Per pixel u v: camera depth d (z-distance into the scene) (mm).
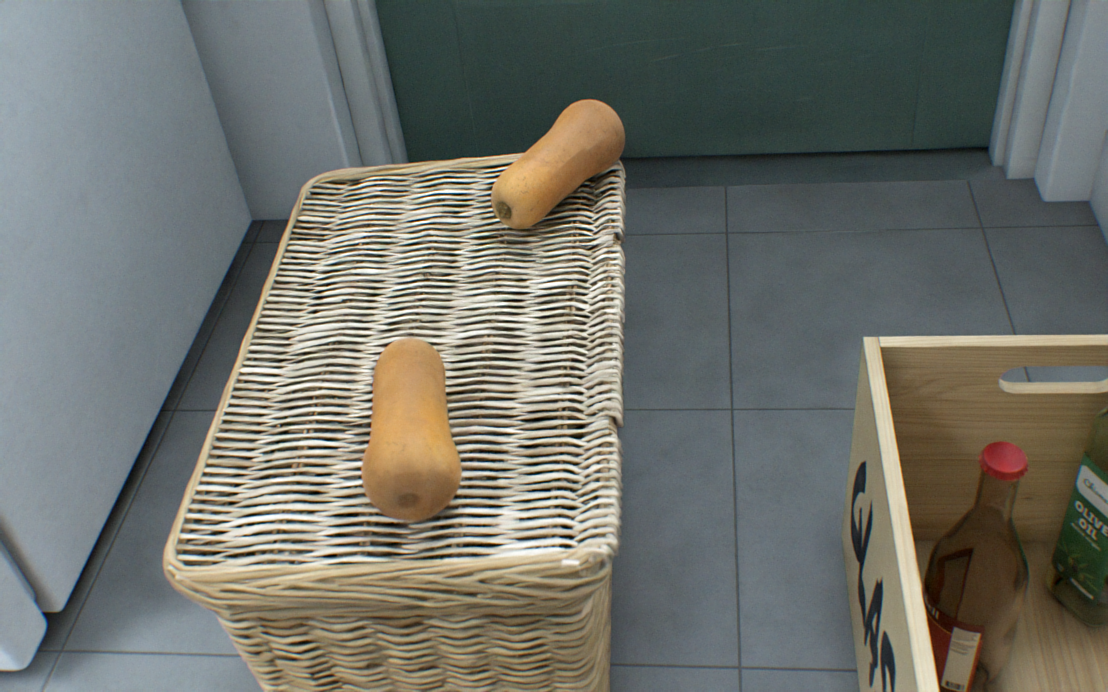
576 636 712
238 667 1002
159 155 1204
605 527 658
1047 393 900
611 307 822
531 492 698
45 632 993
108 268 1100
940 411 922
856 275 1323
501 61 1454
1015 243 1341
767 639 976
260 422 775
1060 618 957
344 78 1421
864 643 897
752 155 1516
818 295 1303
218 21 1330
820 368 1215
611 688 955
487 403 759
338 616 701
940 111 1448
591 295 837
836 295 1300
